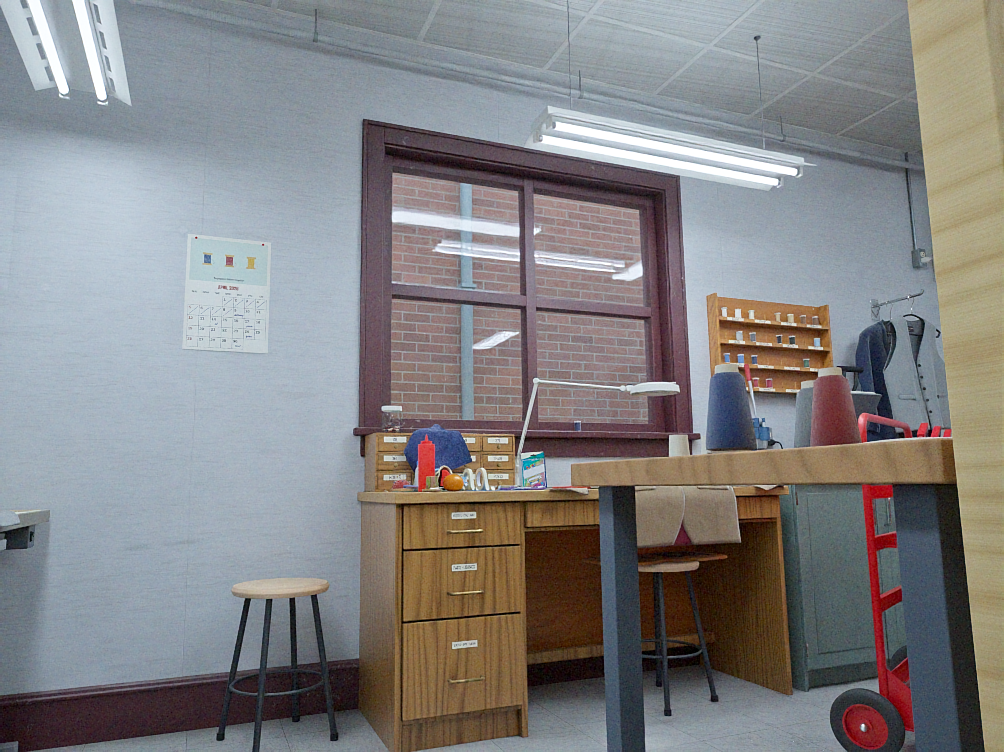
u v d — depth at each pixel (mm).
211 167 2784
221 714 2393
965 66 544
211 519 2614
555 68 3400
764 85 3571
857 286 4023
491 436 2863
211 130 2804
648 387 2828
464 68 3163
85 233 2586
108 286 2591
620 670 1008
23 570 2379
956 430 539
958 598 578
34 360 2473
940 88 562
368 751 2262
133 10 2755
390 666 2287
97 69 2239
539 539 3052
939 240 558
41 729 2325
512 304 3274
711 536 2674
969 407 531
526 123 3351
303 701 2632
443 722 2304
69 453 2474
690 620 3278
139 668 2465
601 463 1014
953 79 553
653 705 2690
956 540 587
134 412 2567
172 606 2529
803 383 1052
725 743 2288
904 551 608
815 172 4021
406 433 2720
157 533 2542
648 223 3624
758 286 3749
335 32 3054
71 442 2481
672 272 3535
